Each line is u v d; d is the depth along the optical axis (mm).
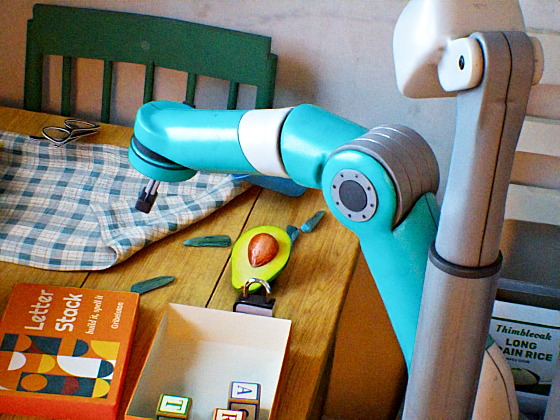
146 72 2064
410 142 1205
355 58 2058
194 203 1796
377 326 2283
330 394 2371
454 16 882
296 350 1551
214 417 1374
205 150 1307
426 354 959
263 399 1462
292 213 1825
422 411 981
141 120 1351
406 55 909
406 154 1192
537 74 858
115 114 2193
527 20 1972
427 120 2082
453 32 879
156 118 1356
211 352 1529
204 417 1427
